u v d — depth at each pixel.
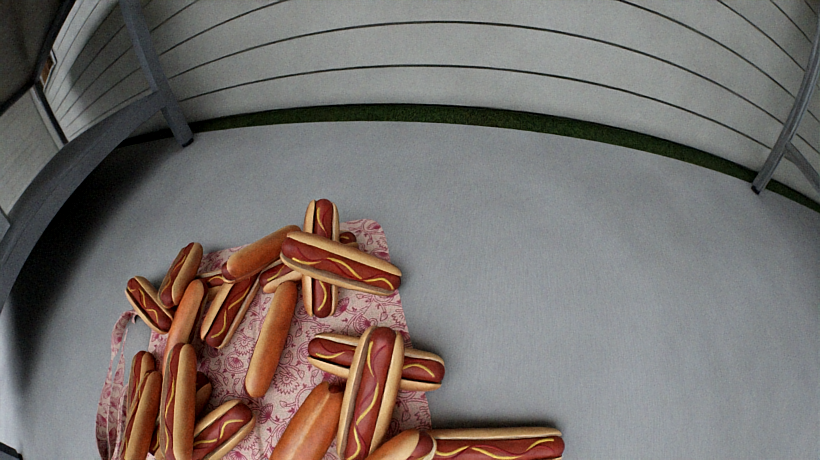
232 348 0.280
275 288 0.318
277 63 0.676
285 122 0.732
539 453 0.178
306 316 0.313
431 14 0.526
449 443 0.197
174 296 0.252
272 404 0.237
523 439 0.194
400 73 0.656
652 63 0.448
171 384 0.185
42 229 0.237
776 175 0.428
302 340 0.291
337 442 0.194
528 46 0.532
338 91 0.726
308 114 0.750
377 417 0.204
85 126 1.053
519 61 0.566
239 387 0.246
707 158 0.525
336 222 0.330
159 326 0.244
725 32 0.281
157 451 0.148
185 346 0.224
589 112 0.607
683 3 0.301
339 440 0.193
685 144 0.557
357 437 0.192
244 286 0.312
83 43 0.539
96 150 0.388
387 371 0.217
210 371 0.256
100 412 0.165
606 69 0.509
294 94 0.753
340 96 0.737
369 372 0.213
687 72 0.417
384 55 0.625
